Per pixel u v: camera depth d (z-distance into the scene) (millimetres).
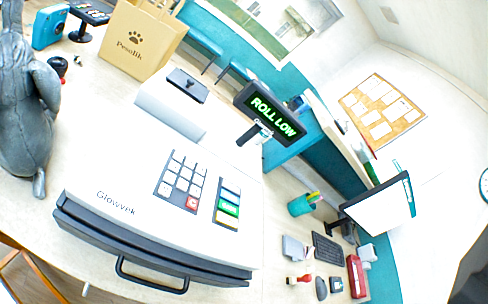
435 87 1082
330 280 653
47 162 232
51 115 251
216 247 273
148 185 252
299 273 564
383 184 543
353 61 2368
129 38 423
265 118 391
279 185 777
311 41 2342
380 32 1856
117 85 461
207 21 2279
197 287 335
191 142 360
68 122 312
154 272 298
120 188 221
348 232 991
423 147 1079
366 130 1697
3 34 84
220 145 418
